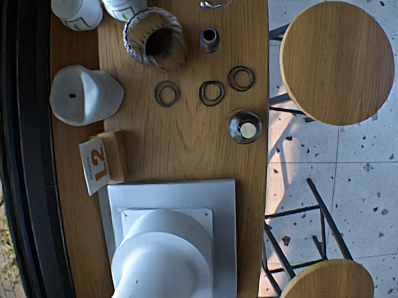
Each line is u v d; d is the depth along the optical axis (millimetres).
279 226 1514
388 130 1393
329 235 1508
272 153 1452
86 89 321
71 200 418
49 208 423
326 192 1469
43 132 403
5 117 317
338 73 659
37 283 364
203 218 389
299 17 643
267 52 367
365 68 652
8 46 309
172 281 273
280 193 1484
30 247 358
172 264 300
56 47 381
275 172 1467
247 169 394
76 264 437
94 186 326
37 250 359
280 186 1478
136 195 395
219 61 373
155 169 402
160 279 267
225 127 387
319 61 658
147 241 324
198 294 332
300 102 677
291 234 1518
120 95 379
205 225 391
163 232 321
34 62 354
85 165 311
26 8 321
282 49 661
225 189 386
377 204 1463
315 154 1439
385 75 651
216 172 397
